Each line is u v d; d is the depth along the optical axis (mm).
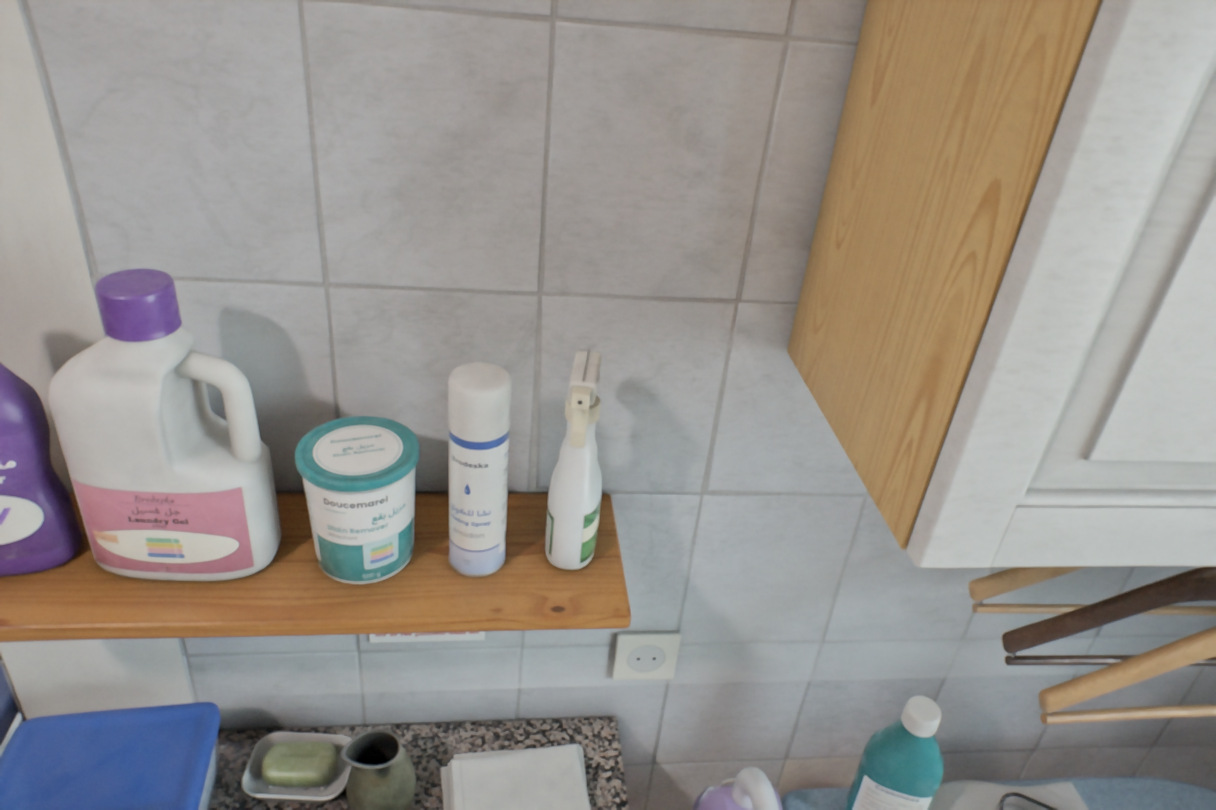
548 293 848
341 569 816
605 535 919
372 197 779
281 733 1096
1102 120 465
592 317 866
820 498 1027
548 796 1052
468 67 729
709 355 905
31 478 760
